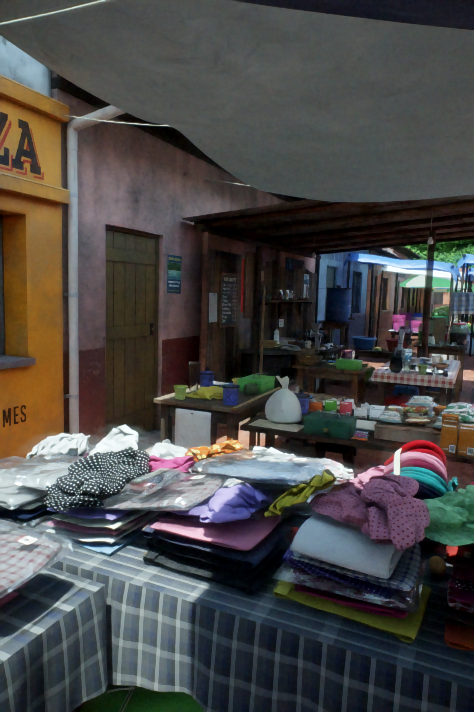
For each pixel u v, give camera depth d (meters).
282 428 2.993
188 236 5.755
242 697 1.181
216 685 1.200
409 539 1.068
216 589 1.294
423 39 1.734
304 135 2.499
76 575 1.338
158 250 5.336
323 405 3.584
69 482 1.507
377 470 1.671
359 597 1.176
